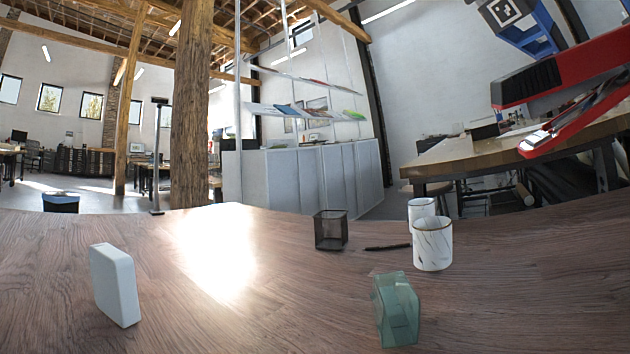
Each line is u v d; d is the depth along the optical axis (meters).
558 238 0.166
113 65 8.514
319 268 0.393
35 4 6.023
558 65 0.065
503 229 0.299
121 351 0.128
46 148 5.464
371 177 2.919
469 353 0.083
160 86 9.828
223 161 2.233
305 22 7.447
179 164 1.550
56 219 0.521
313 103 6.339
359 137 3.654
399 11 4.959
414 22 4.625
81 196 3.355
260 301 0.286
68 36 4.372
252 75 8.416
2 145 2.773
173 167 1.630
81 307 0.184
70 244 0.387
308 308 0.256
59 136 6.269
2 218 0.365
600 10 1.568
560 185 0.463
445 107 3.766
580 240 0.126
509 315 0.101
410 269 0.306
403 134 4.302
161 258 0.435
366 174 2.844
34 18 6.593
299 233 0.634
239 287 0.334
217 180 2.395
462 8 3.807
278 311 0.255
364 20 4.499
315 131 6.078
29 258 0.253
